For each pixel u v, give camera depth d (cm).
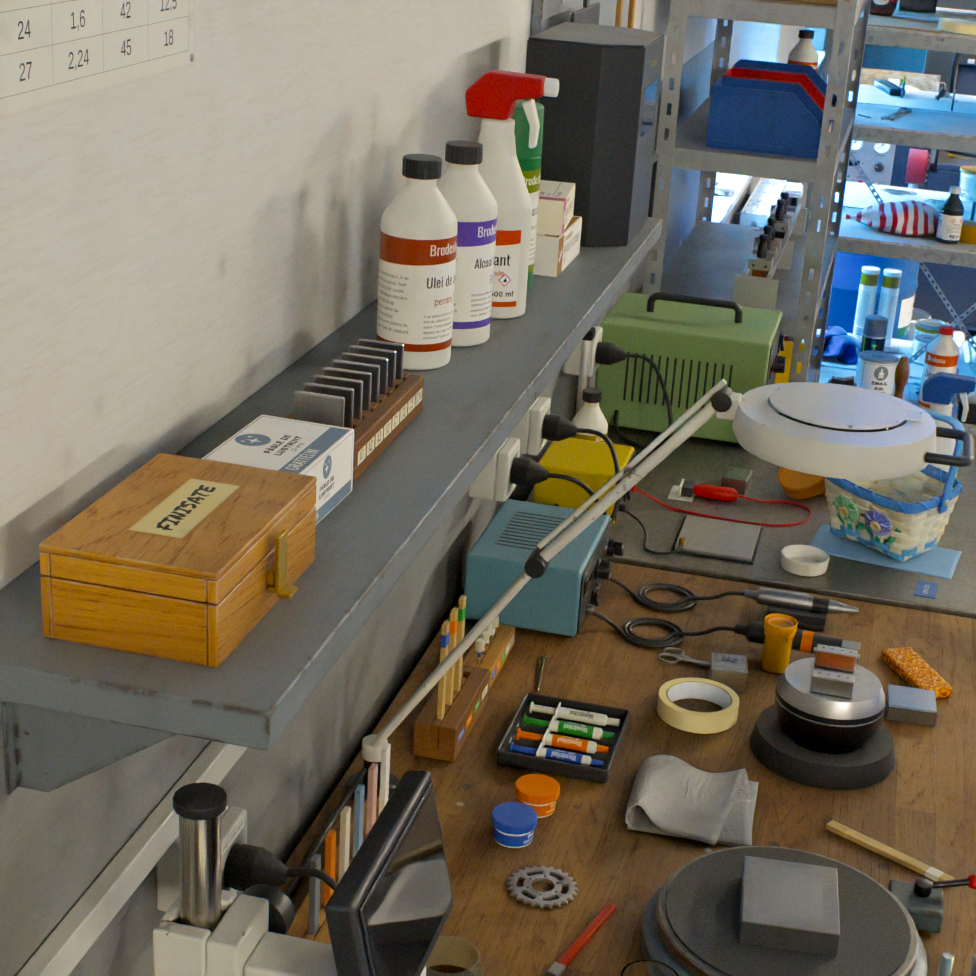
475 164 159.8
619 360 291.5
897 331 574.3
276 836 173.0
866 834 184.2
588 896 170.1
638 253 208.9
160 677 98.6
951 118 449.8
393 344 142.7
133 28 114.3
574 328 173.5
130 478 110.5
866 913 161.7
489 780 189.6
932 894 169.5
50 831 120.7
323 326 163.7
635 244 210.7
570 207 198.2
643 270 372.2
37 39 102.0
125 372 121.8
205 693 97.2
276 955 115.0
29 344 107.3
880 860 179.7
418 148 186.5
